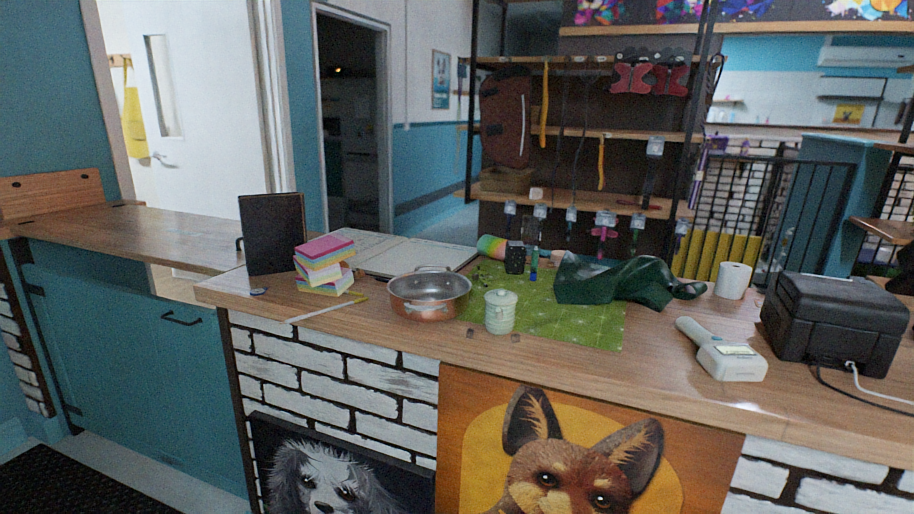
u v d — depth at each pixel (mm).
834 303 730
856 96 6122
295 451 1117
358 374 985
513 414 831
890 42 5929
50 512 1418
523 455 852
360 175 5931
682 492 750
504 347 814
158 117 2935
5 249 1481
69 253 1660
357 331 897
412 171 4384
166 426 1470
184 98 2816
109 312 1387
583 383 744
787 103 6576
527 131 2162
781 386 715
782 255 3044
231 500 1495
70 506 1444
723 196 4355
